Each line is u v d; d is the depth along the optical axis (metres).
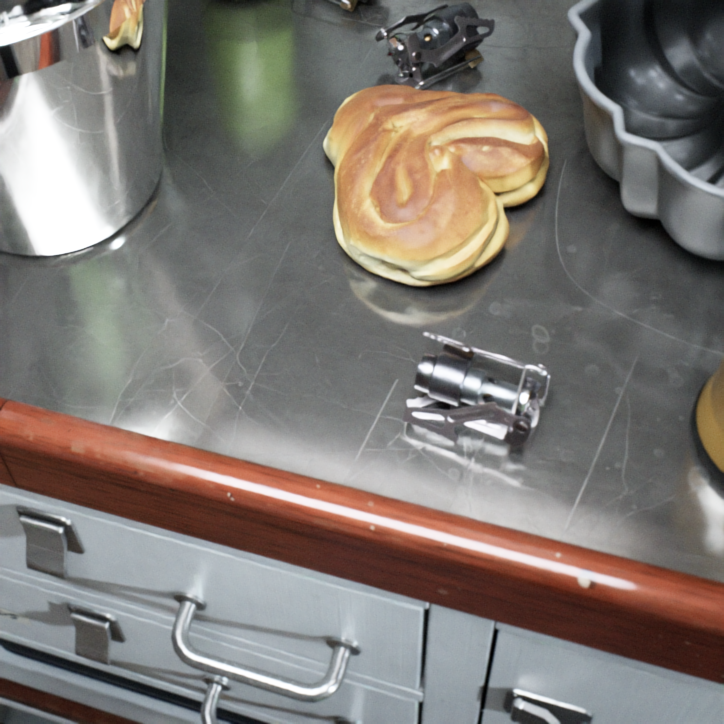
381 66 0.852
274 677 0.734
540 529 0.628
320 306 0.730
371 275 0.740
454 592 0.621
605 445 0.654
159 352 0.721
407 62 0.818
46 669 1.178
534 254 0.738
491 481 0.648
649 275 0.720
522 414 0.638
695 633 0.568
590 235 0.743
